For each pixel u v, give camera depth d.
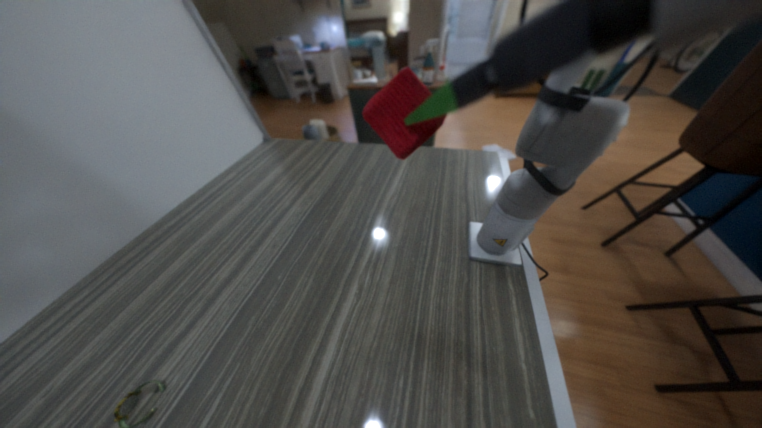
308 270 0.488
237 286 0.472
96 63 0.483
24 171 0.416
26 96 0.404
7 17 0.369
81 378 0.365
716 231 1.183
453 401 0.313
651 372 0.862
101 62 0.490
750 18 0.083
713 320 0.973
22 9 0.382
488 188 0.646
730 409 0.766
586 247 1.298
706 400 0.789
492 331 0.374
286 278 0.477
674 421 0.759
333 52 3.255
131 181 0.578
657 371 0.862
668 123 2.356
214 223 0.623
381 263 0.487
